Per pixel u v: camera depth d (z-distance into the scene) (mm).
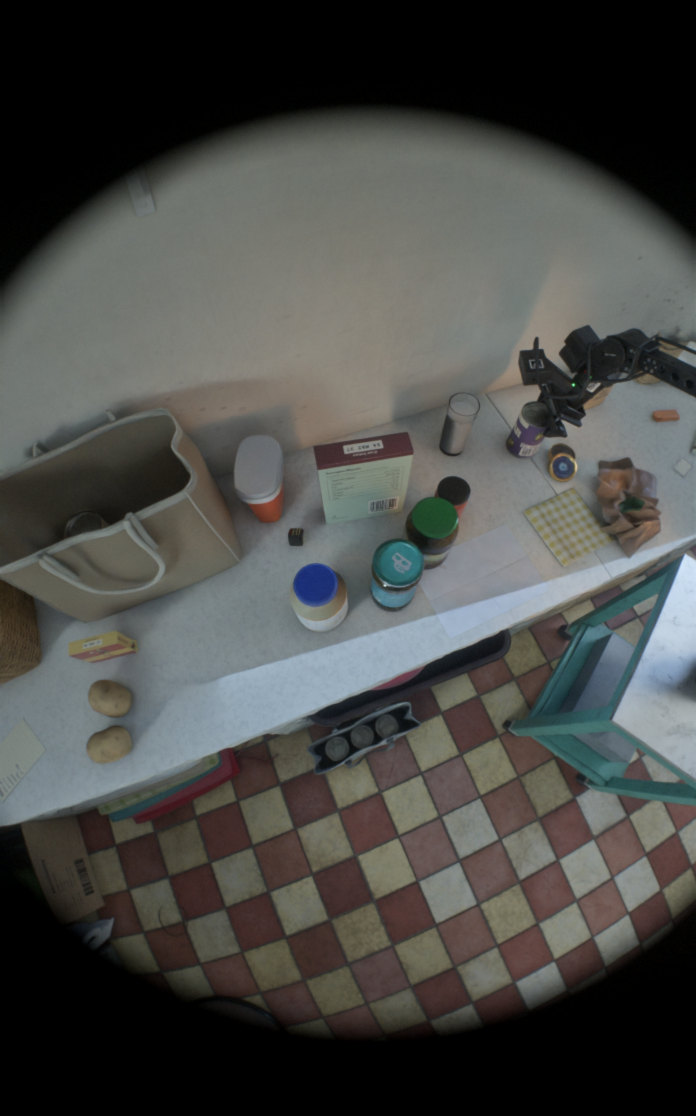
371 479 746
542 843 1292
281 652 757
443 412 991
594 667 1217
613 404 1025
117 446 669
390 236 578
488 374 963
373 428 967
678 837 1289
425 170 500
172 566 700
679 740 767
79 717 700
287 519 866
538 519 867
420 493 899
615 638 1247
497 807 1338
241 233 496
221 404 740
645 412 1019
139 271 483
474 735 1430
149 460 733
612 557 849
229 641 763
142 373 618
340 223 534
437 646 768
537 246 679
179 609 785
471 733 1433
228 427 796
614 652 1229
